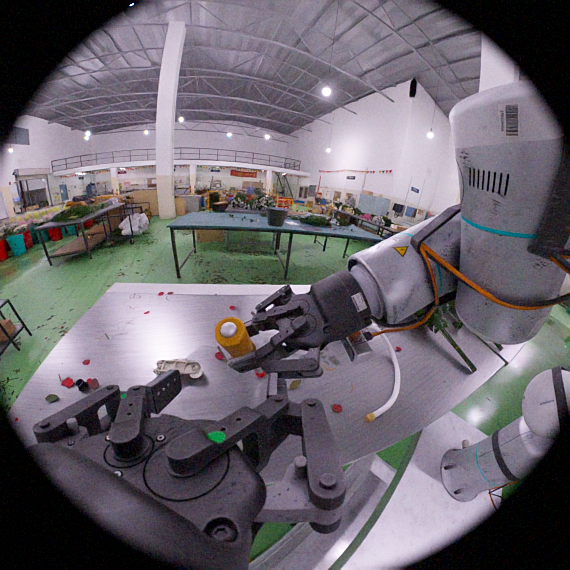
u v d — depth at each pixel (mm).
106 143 11382
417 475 262
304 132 14658
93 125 8691
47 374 240
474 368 442
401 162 6882
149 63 4657
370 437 302
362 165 9123
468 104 57
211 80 7602
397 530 158
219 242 3854
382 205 7891
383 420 337
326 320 181
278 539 388
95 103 6078
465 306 134
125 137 12014
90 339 387
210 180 14892
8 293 1098
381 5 1796
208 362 438
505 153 53
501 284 89
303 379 435
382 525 175
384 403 378
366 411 360
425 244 150
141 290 655
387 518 186
